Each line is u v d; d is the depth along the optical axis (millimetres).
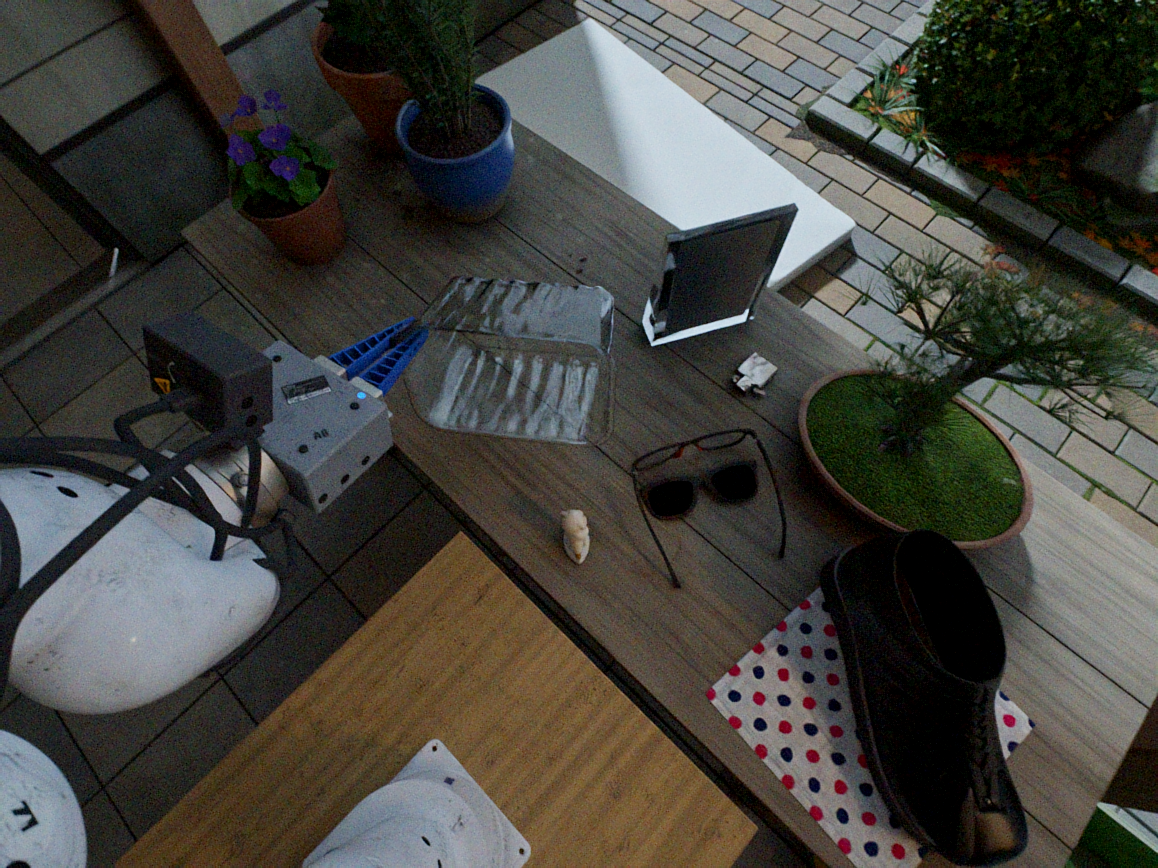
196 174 1673
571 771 527
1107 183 1618
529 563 613
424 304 745
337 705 556
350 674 566
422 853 382
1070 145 1757
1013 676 554
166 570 264
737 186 1705
